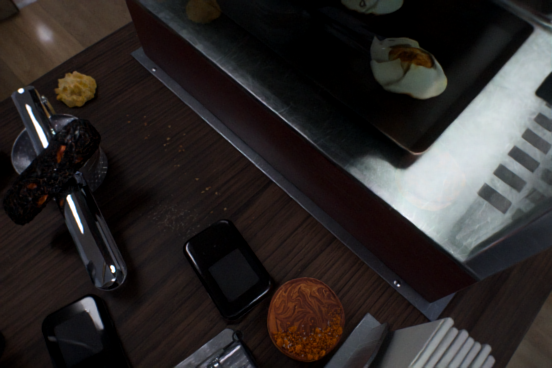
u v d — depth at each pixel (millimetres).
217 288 402
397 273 425
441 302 418
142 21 480
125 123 509
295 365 386
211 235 428
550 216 220
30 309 398
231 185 475
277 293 395
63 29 1820
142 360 382
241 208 461
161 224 448
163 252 433
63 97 507
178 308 406
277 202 467
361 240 436
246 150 495
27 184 372
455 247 326
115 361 366
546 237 233
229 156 494
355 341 395
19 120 505
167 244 437
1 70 1691
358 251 440
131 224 446
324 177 398
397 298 421
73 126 377
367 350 328
